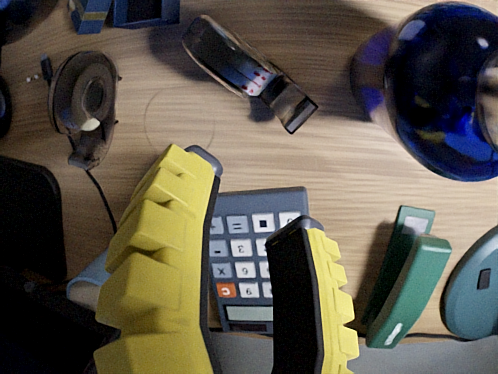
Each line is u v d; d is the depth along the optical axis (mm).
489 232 237
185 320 58
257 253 275
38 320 193
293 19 211
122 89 255
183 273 64
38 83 267
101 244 327
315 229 114
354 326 307
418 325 294
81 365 173
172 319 56
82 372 168
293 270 107
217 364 58
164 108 255
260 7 211
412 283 210
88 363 176
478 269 235
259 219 261
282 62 225
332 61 218
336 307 95
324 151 245
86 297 261
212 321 338
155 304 55
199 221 77
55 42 247
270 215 258
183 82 244
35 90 271
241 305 296
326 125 238
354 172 247
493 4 165
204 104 248
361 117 230
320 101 231
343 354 85
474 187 229
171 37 231
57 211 311
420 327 294
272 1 208
